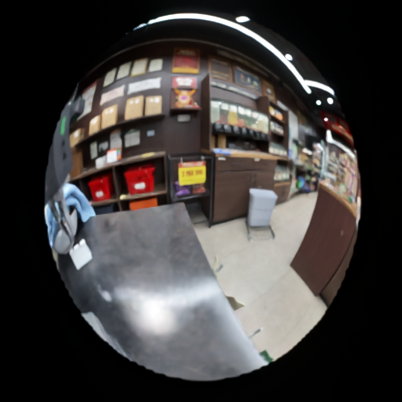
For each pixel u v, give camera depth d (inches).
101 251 5.46
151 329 2.53
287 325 14.03
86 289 2.31
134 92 43.65
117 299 3.18
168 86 50.01
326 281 13.21
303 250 31.16
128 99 43.96
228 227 66.91
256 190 63.23
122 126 49.06
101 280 3.62
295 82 70.97
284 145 83.76
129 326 2.19
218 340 2.40
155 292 4.33
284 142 82.88
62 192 2.05
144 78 41.97
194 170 52.33
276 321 18.23
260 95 68.90
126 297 3.54
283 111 72.49
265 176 67.93
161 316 3.27
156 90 48.59
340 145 70.67
